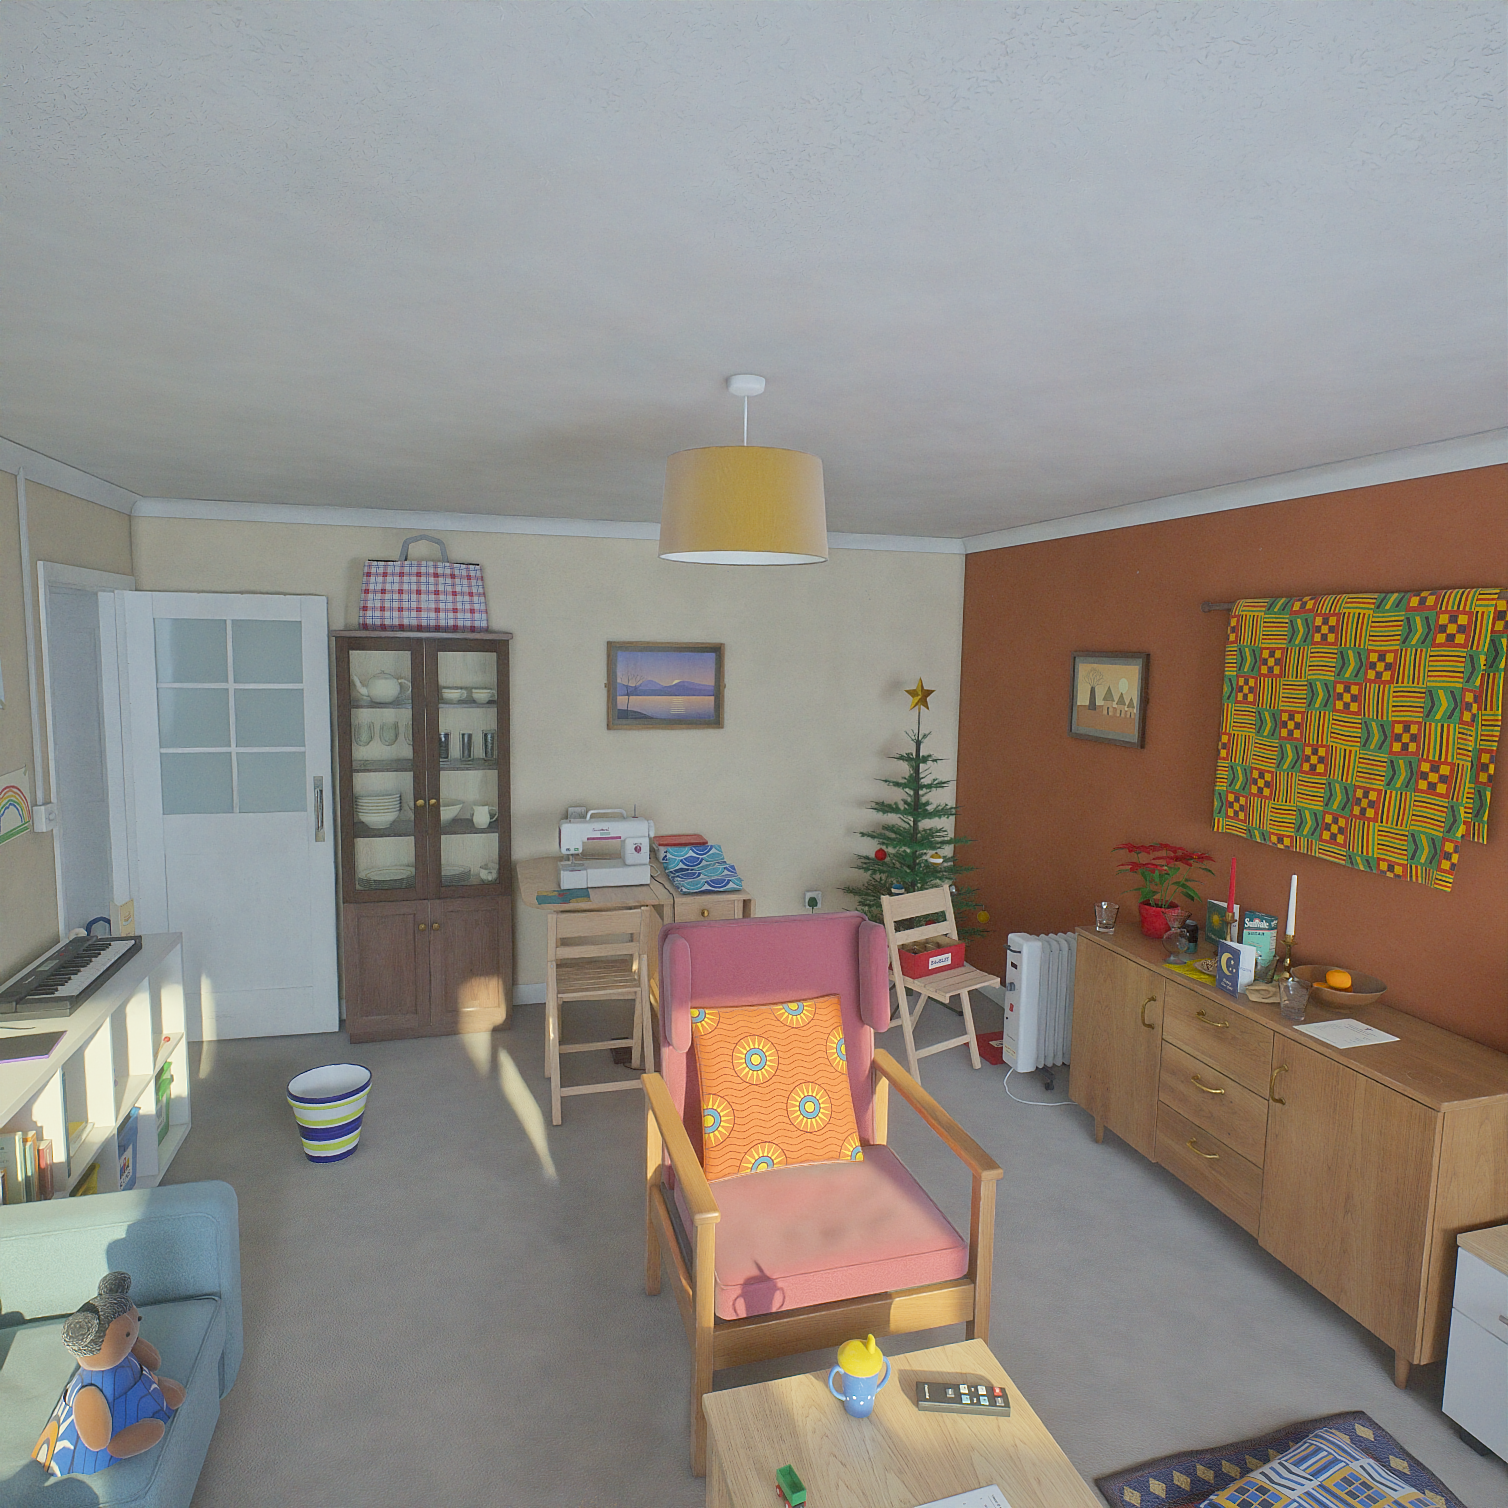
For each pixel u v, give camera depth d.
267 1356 2.447
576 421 2.537
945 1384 1.794
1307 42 0.904
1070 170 1.155
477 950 4.376
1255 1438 2.233
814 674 5.077
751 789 5.049
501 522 4.541
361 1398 2.317
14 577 3.094
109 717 4.117
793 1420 1.728
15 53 0.956
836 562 5.044
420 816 4.245
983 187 1.201
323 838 4.321
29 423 2.679
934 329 1.746
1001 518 4.329
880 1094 2.828
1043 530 4.477
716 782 4.993
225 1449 2.166
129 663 4.075
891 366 1.984
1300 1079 2.598
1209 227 1.304
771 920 2.751
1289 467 3.005
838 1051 2.636
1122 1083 3.318
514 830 4.735
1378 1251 2.378
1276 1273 2.841
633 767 4.864
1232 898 3.232
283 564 4.329
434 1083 3.954
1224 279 1.486
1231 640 3.285
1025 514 4.183
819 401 2.282
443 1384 2.365
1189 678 3.608
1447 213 1.250
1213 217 1.274
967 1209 3.136
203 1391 1.882
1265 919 3.101
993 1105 3.848
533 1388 2.357
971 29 0.893
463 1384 2.366
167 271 1.529
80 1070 2.792
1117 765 4.020
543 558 4.636
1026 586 4.665
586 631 4.728
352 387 2.227
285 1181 3.229
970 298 1.587
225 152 1.146
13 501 3.094
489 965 4.398
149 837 4.164
